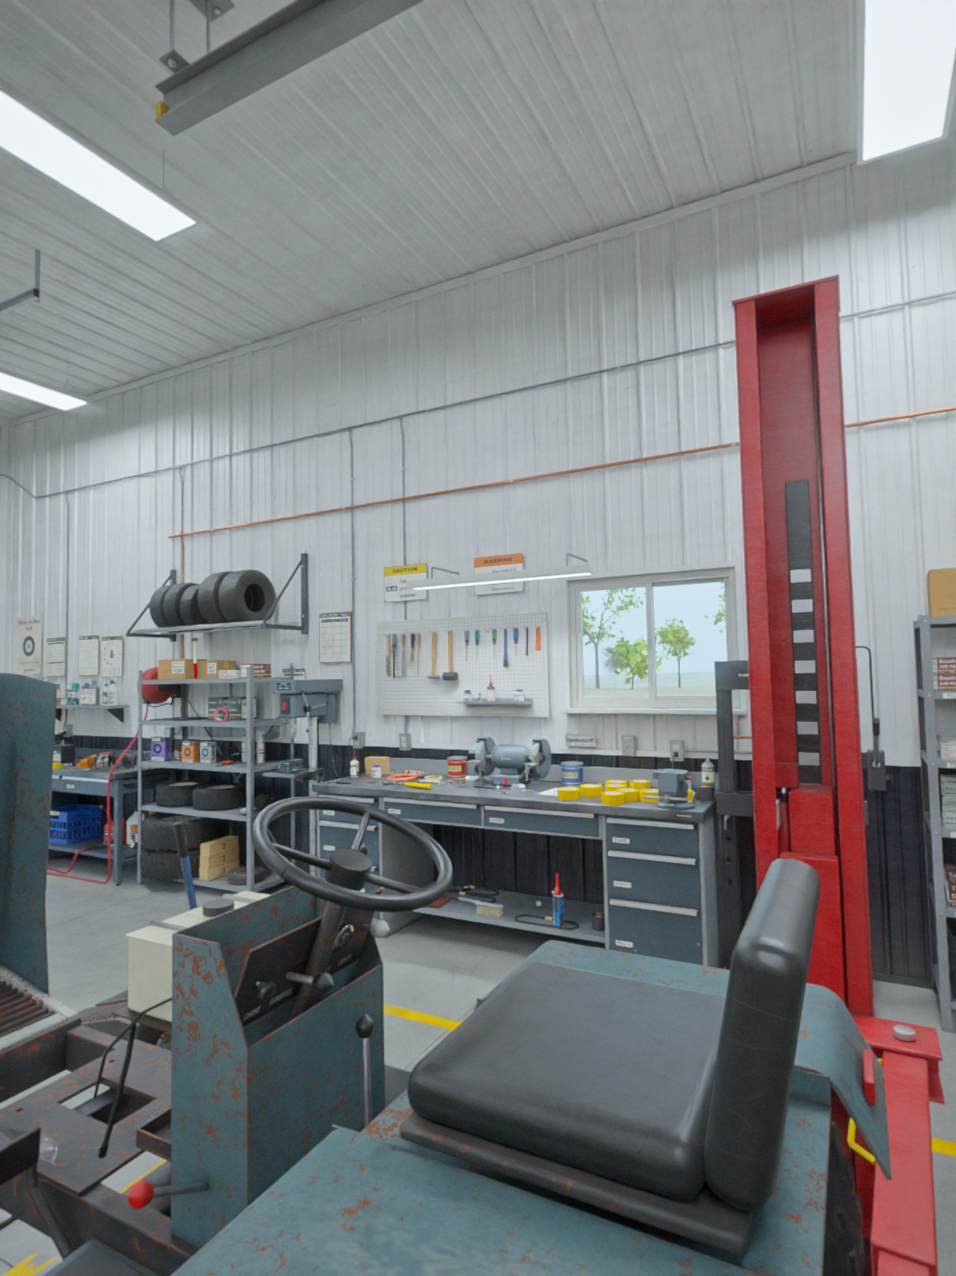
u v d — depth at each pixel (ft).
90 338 18.732
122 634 21.211
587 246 14.673
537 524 14.943
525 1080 2.755
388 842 14.256
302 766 16.054
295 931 3.674
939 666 10.393
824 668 7.644
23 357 19.681
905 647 11.787
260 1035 4.123
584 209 13.896
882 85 9.388
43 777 6.185
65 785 19.136
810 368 7.823
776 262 12.973
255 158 12.358
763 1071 2.256
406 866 14.779
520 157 12.459
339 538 17.416
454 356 16.136
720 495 13.280
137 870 18.209
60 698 21.568
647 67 10.651
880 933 11.805
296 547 18.140
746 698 12.890
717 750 13.015
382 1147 2.827
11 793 6.400
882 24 8.495
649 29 10.008
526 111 11.440
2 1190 4.149
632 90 10.993
